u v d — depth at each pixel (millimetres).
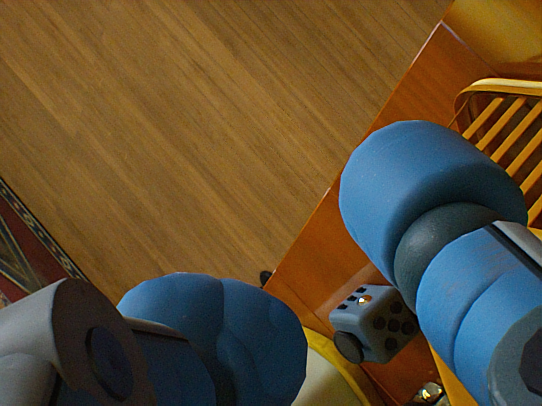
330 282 637
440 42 445
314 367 677
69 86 2652
